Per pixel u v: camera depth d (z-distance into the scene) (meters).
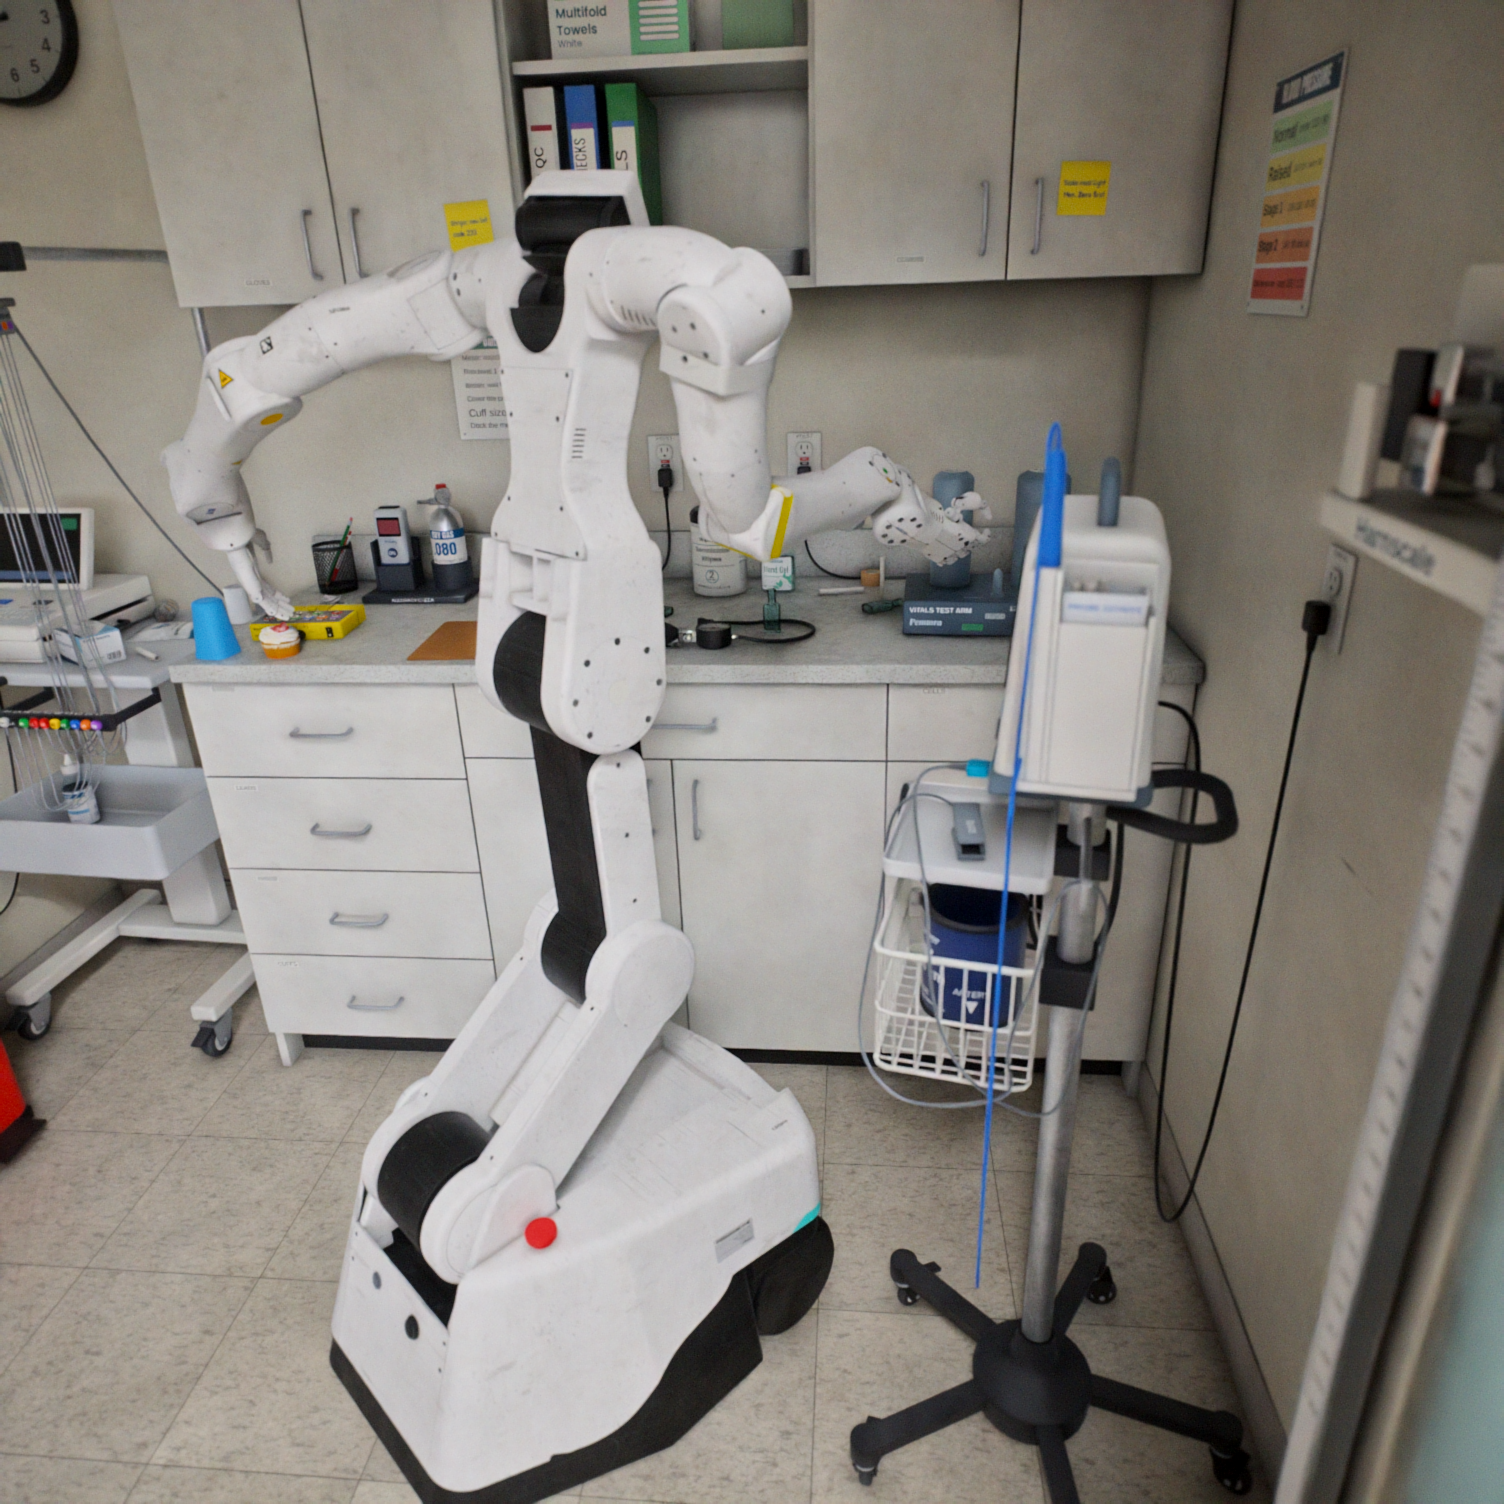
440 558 2.220
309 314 1.288
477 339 1.339
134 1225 1.879
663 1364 1.404
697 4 1.924
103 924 2.553
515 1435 1.337
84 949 2.462
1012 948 1.200
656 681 1.313
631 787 1.375
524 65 1.738
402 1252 1.495
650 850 1.428
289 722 1.921
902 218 1.740
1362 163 1.190
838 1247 1.790
